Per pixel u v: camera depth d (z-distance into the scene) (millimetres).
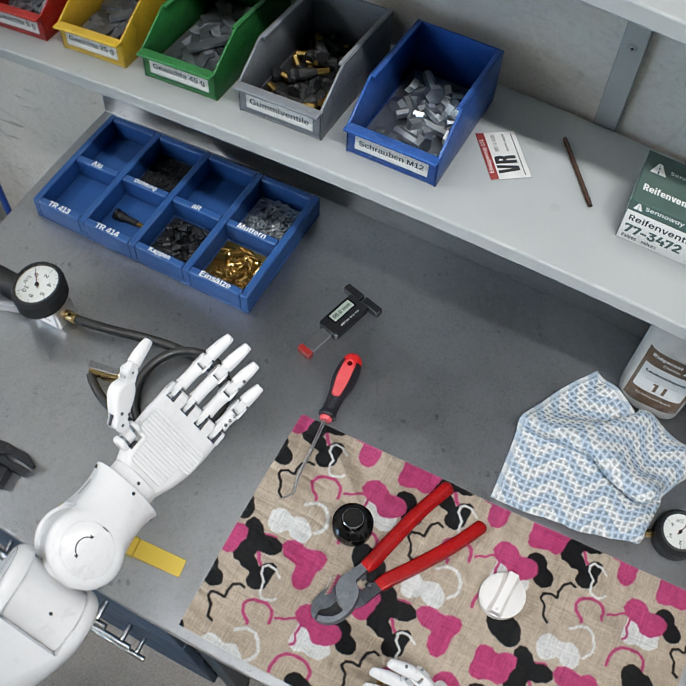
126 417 771
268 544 999
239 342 1130
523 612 998
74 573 703
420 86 904
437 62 921
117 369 1061
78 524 711
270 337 1140
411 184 857
